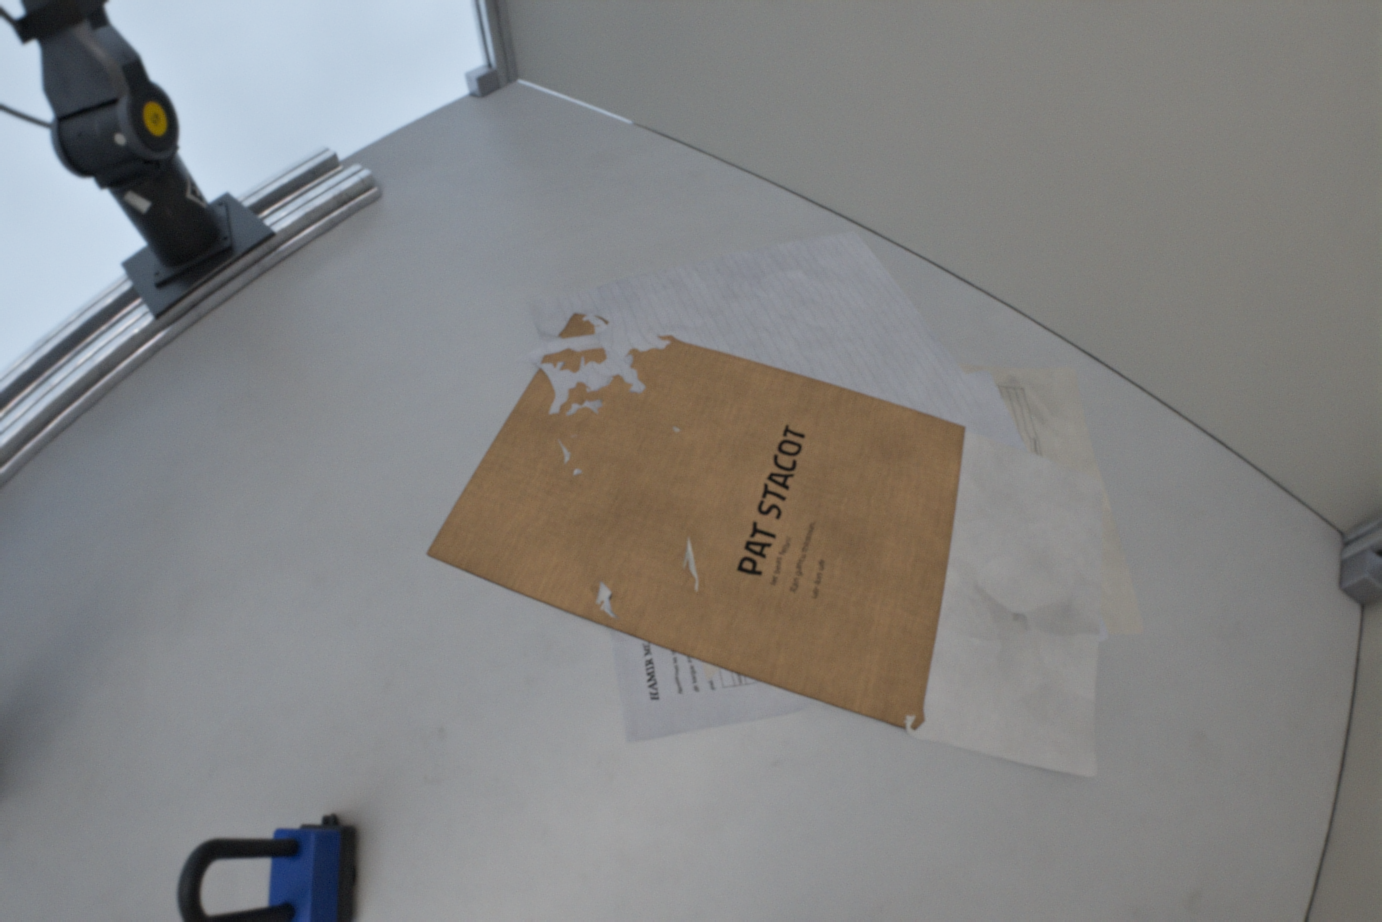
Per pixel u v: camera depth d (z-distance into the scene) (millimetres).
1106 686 313
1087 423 412
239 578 328
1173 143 304
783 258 486
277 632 313
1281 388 348
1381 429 306
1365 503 342
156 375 410
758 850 270
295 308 448
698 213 516
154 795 258
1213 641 326
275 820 261
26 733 263
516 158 561
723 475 370
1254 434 384
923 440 390
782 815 279
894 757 294
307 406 396
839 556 345
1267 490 388
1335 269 276
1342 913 216
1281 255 297
